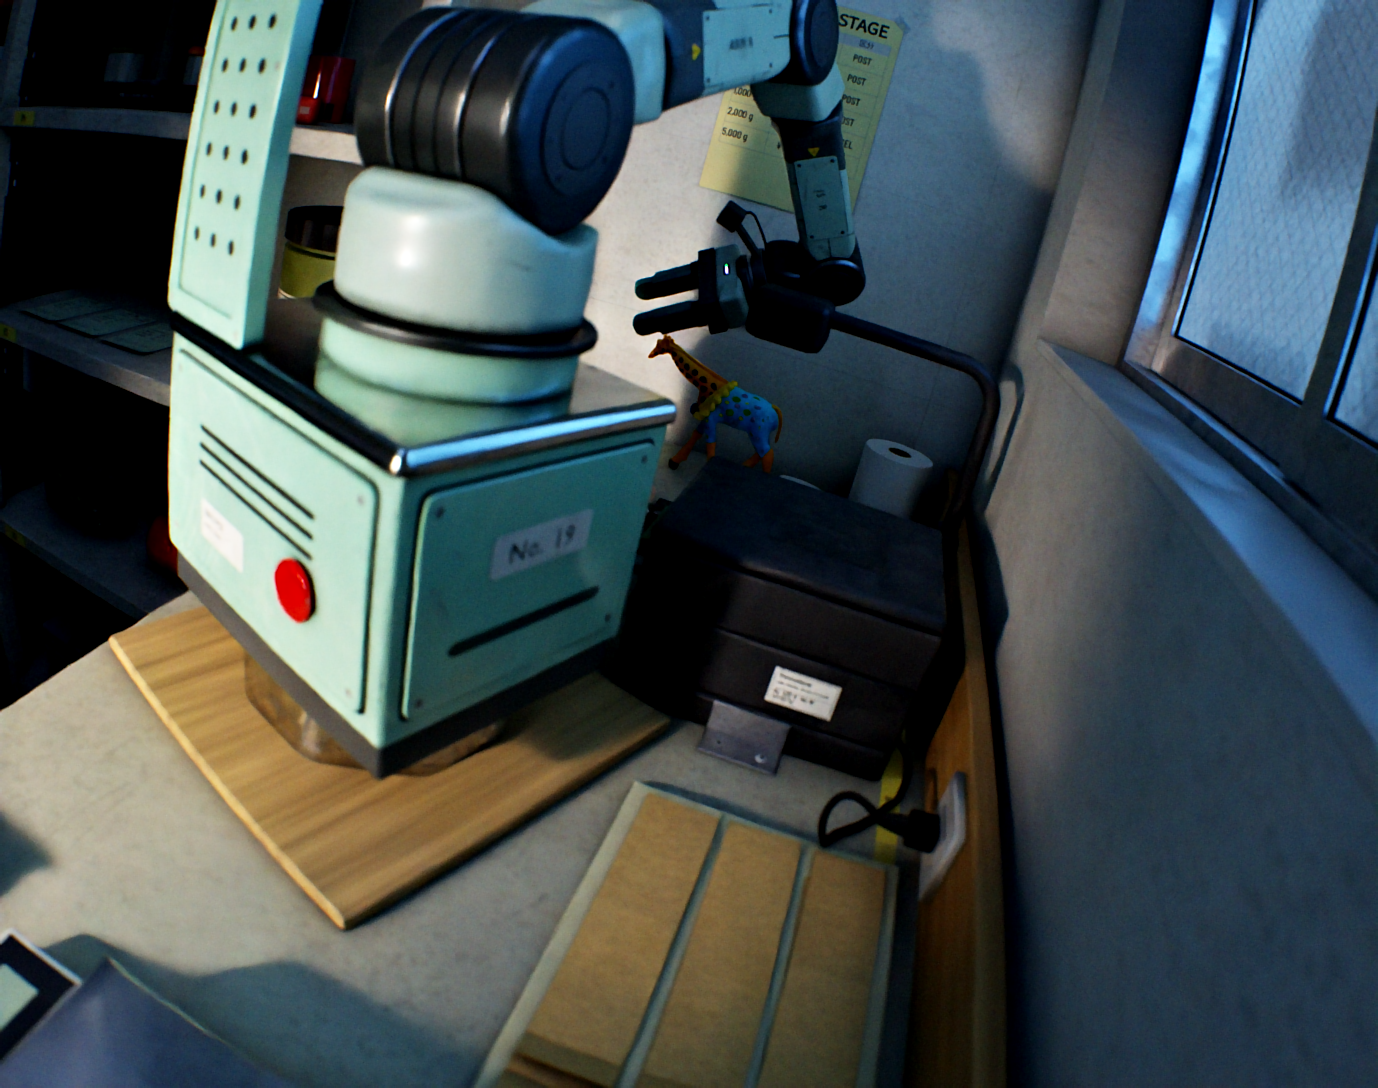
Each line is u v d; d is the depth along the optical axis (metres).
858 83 1.045
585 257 0.442
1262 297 0.606
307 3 0.349
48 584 1.493
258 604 0.452
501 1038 0.363
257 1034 0.324
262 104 0.377
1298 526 0.410
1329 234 0.491
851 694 0.622
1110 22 0.828
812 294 0.955
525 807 0.516
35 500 1.262
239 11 0.382
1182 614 0.354
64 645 1.290
